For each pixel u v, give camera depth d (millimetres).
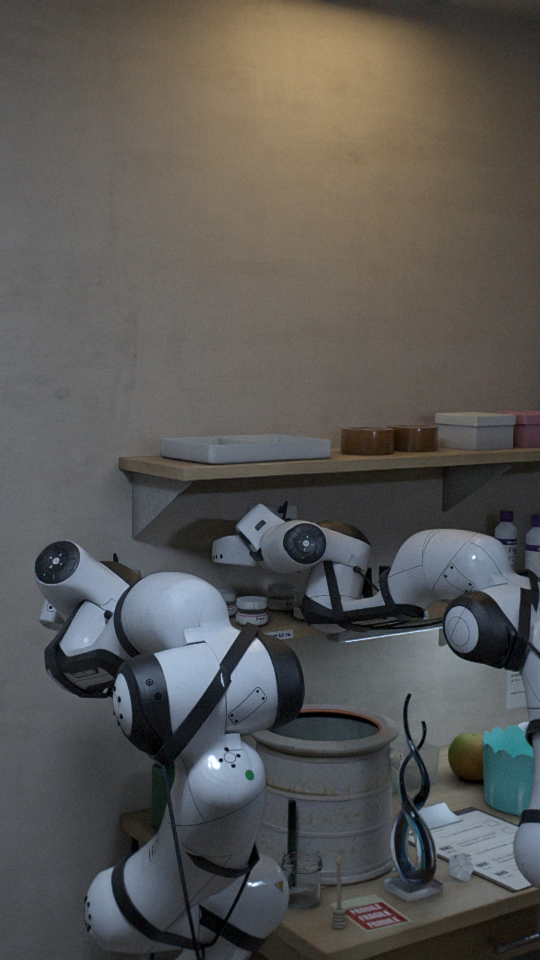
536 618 1887
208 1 2399
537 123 2882
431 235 2745
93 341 2337
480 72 2777
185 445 2307
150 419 2416
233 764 1414
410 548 2033
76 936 2434
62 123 2264
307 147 2551
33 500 2302
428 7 2683
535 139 2883
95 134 2300
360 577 2209
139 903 1535
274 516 2291
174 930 1554
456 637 1872
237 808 1409
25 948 2378
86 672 1684
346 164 2606
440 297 2775
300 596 2399
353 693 2747
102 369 2352
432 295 2762
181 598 1485
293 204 2546
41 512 2312
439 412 2804
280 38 2493
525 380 2937
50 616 1981
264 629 2328
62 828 2396
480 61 2774
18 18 2202
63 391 2314
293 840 2126
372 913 2039
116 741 2441
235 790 1403
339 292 2627
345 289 2635
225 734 1429
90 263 2319
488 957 2135
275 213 2524
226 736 1429
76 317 2314
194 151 2413
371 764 2166
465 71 2754
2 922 2347
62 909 2412
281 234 2537
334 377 2641
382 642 2778
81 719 2396
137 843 2484
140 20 2327
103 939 1554
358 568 2184
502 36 2801
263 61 2477
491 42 2786
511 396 2917
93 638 1768
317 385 2619
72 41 2260
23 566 2303
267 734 2177
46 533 2322
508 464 2654
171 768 2439
